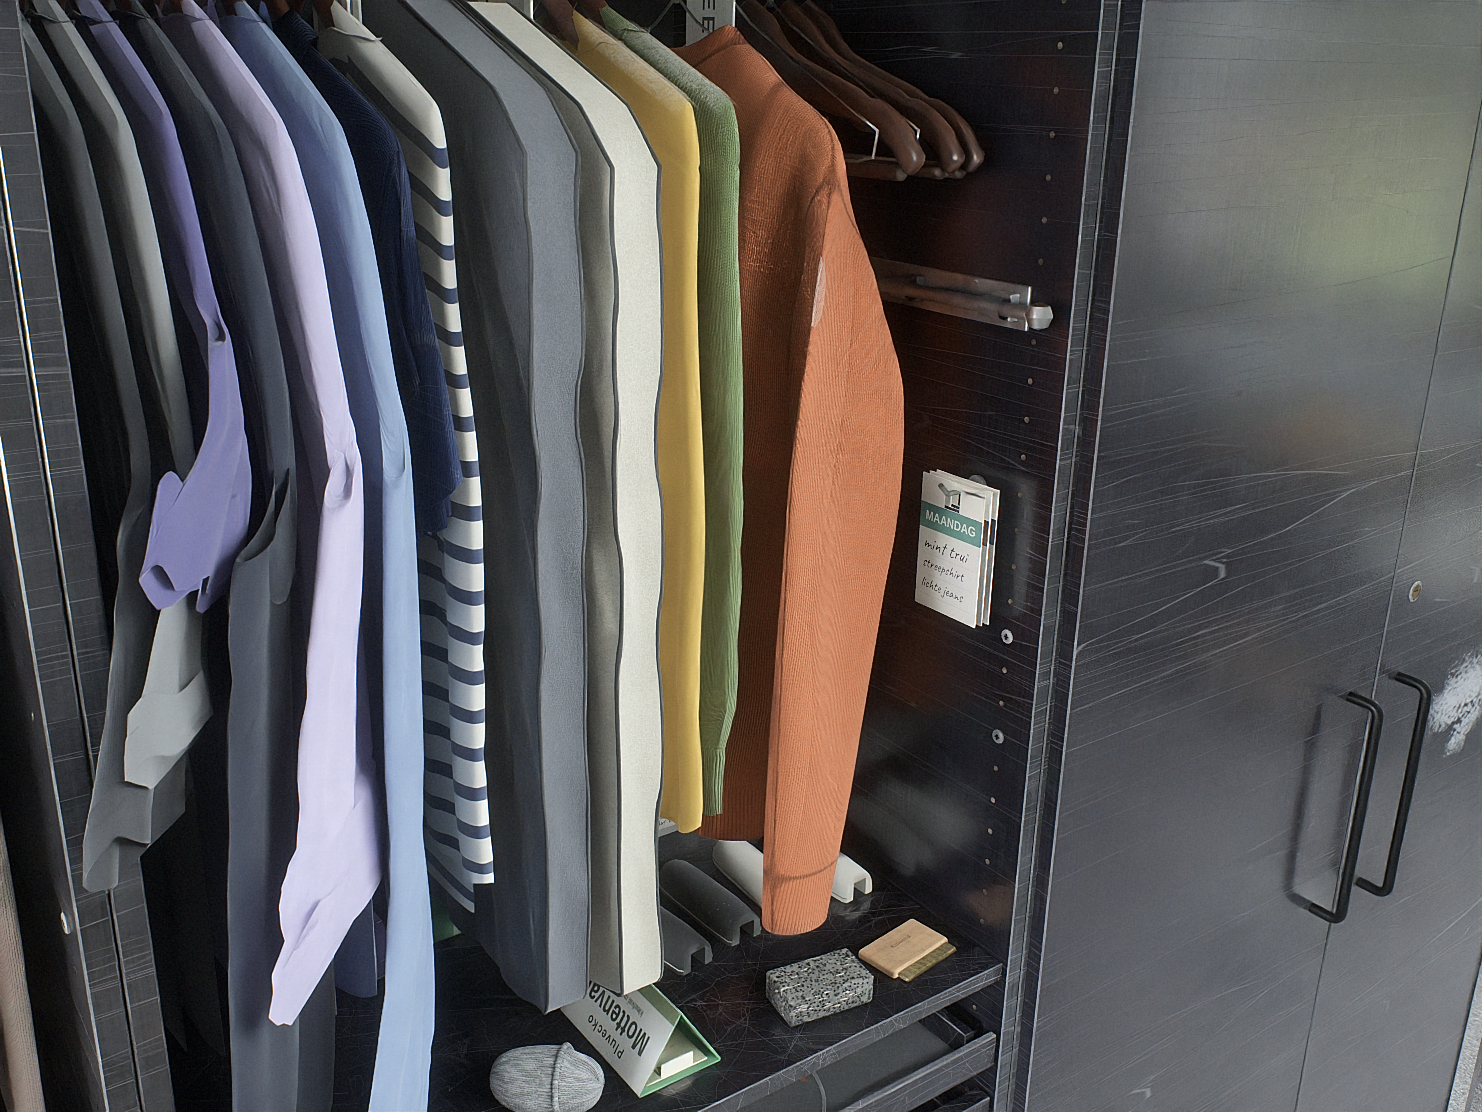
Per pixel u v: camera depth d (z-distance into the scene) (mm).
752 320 1094
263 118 801
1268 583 1312
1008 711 1214
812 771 1123
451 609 942
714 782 1122
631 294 911
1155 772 1288
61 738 714
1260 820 1430
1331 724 1461
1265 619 1326
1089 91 1026
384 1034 845
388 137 828
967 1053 1281
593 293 922
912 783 1340
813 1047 1163
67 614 700
